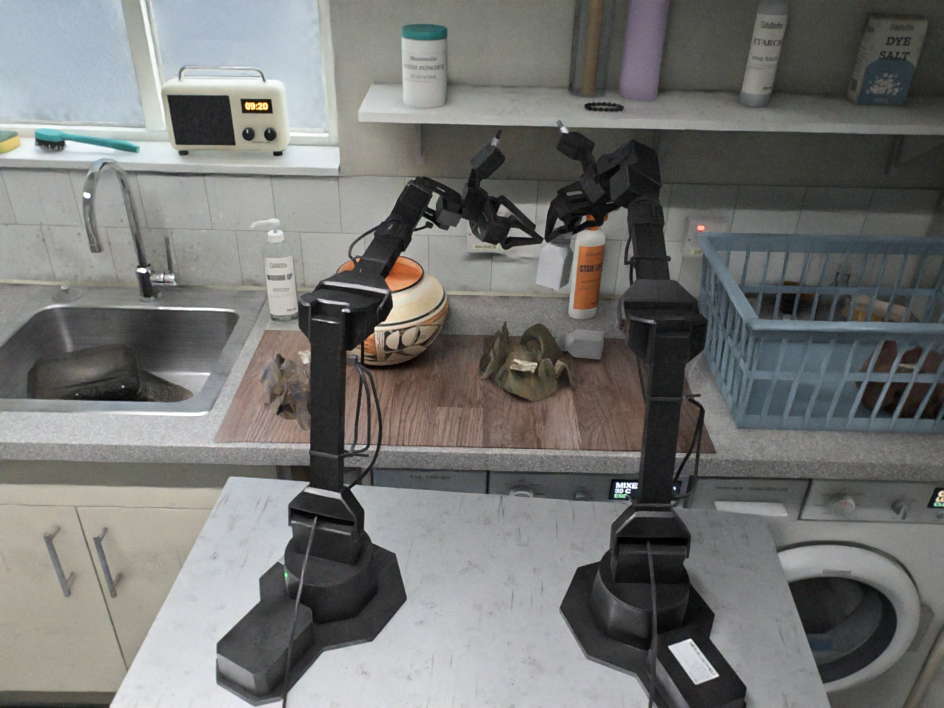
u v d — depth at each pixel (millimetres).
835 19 1591
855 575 1548
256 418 1461
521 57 1635
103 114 1865
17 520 1546
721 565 1213
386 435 1426
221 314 1823
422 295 1557
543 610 1132
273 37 1771
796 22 1595
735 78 1653
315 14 1744
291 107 1851
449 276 1892
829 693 1744
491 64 1643
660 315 987
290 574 1076
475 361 1648
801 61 1634
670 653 1010
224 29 1763
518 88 1645
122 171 1671
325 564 1088
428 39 1429
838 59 1631
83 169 1763
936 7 1579
